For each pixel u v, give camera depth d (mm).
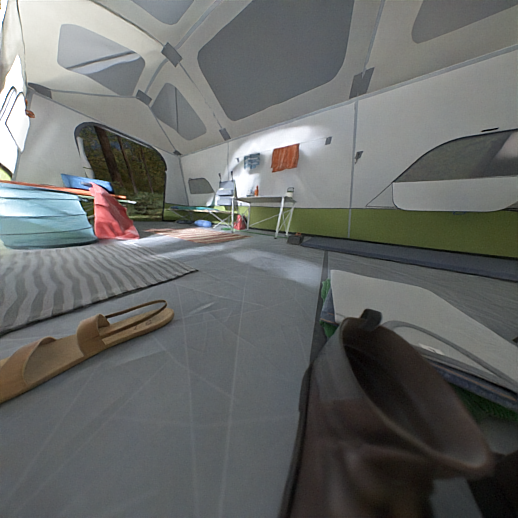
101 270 515
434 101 959
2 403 164
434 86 924
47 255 628
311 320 340
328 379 129
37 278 431
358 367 179
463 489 130
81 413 161
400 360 132
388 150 1215
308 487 102
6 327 254
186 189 3109
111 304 346
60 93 1325
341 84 1064
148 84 1358
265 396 188
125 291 391
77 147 1679
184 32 976
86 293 375
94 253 701
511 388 155
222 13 867
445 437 87
